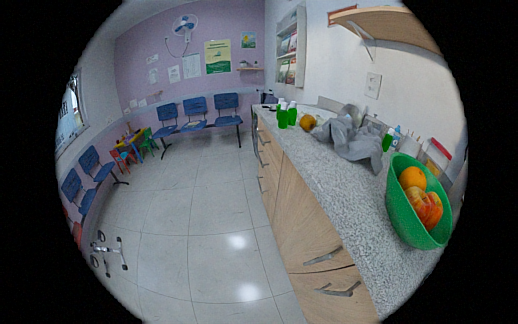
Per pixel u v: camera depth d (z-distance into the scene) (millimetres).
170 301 245
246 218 998
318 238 243
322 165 241
